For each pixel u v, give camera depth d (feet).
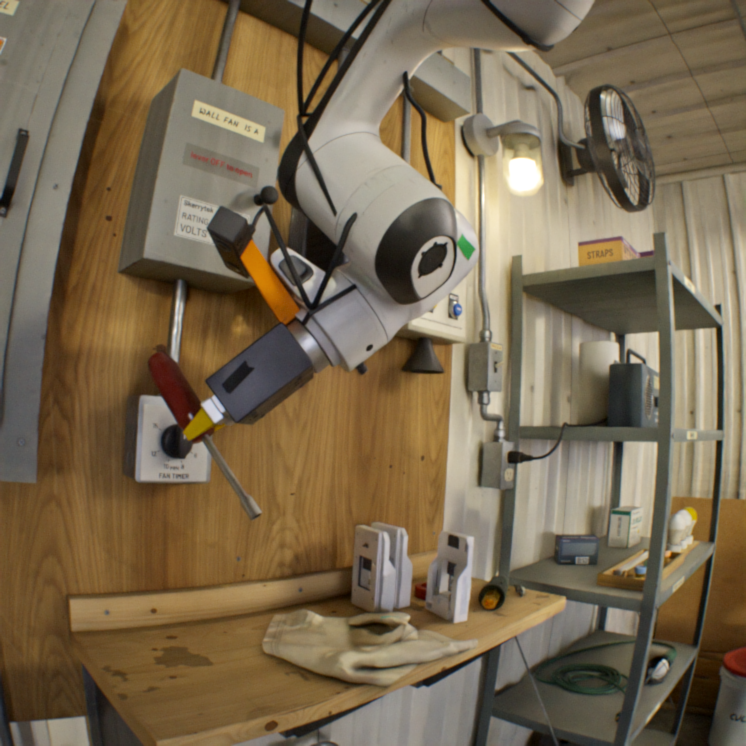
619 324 5.401
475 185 4.190
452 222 1.444
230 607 2.360
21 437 1.582
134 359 2.195
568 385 5.159
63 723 1.866
